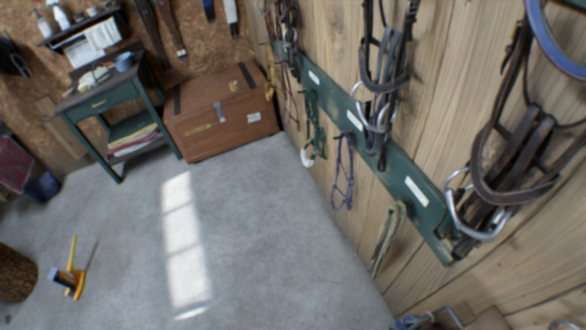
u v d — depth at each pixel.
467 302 0.525
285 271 1.366
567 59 0.151
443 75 0.410
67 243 1.541
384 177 0.728
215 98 1.735
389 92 0.470
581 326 0.234
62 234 1.600
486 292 0.451
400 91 0.549
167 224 1.633
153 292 1.299
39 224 1.676
